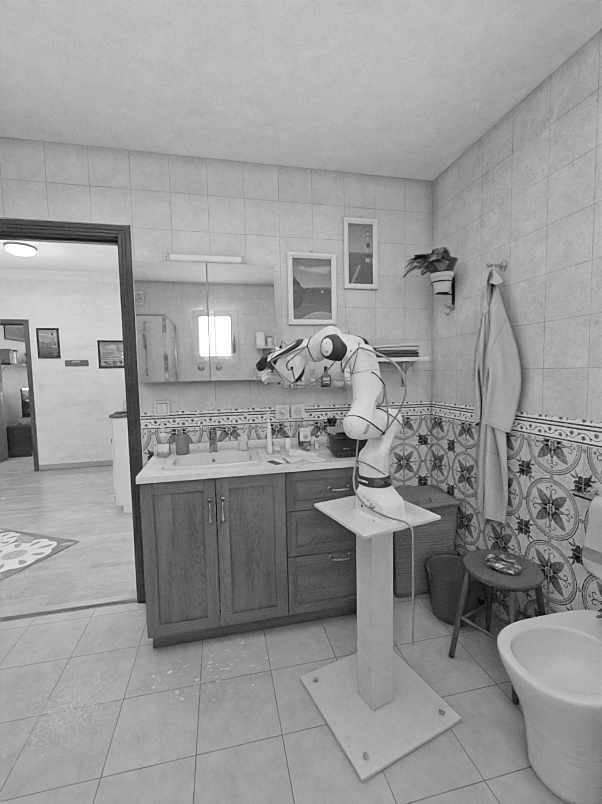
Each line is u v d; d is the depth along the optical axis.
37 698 1.510
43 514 3.543
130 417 2.049
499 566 1.563
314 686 1.524
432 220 2.365
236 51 1.376
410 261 2.354
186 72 1.467
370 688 1.413
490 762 1.229
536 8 1.235
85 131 1.807
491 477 1.812
